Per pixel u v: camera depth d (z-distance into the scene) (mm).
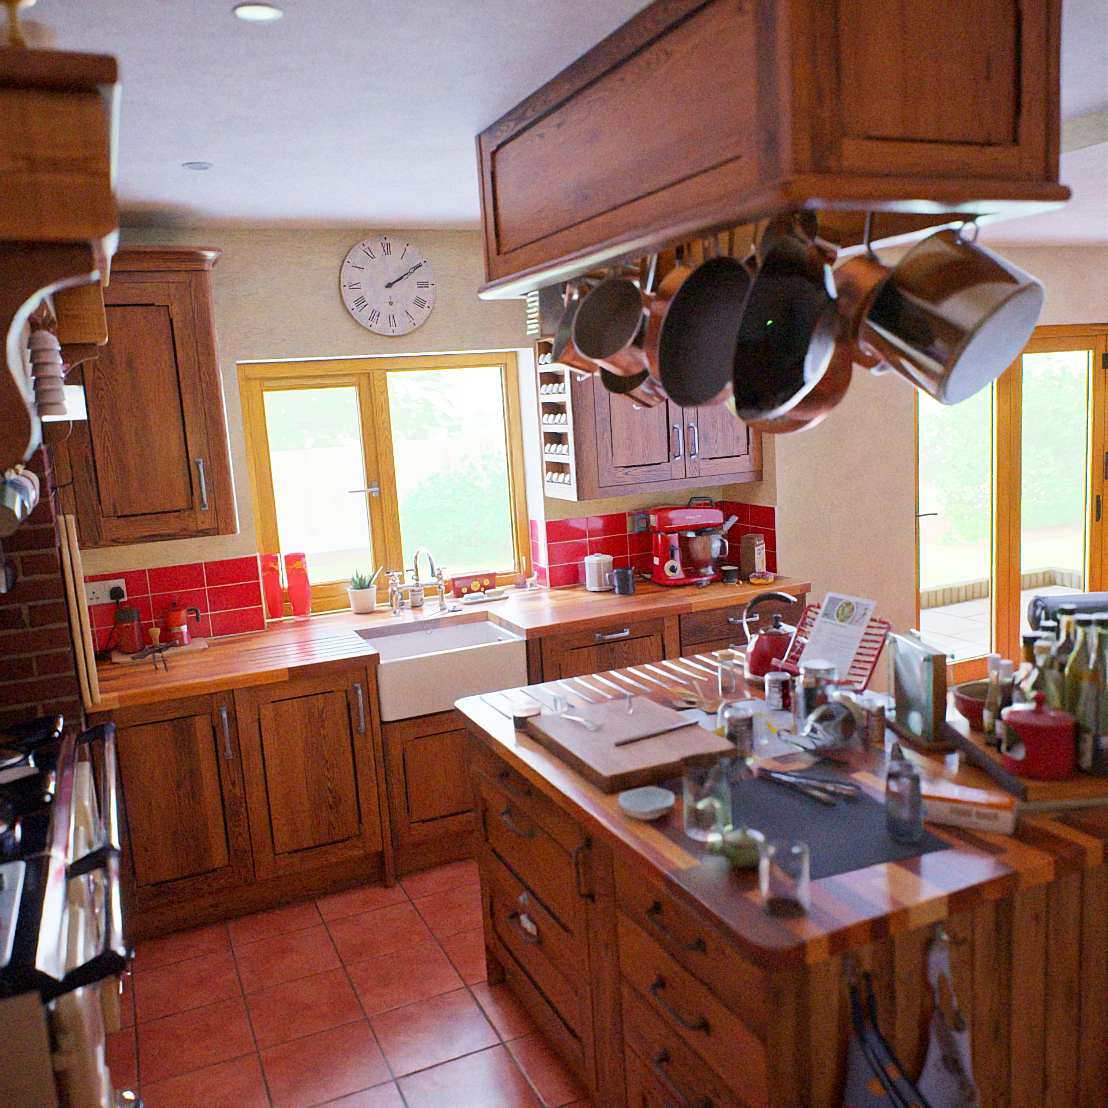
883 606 5304
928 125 1676
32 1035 1689
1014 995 1887
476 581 4567
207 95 2259
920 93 1661
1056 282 5533
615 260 2167
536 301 2786
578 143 2232
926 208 1732
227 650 3829
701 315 2077
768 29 1583
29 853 2115
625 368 2331
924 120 1671
